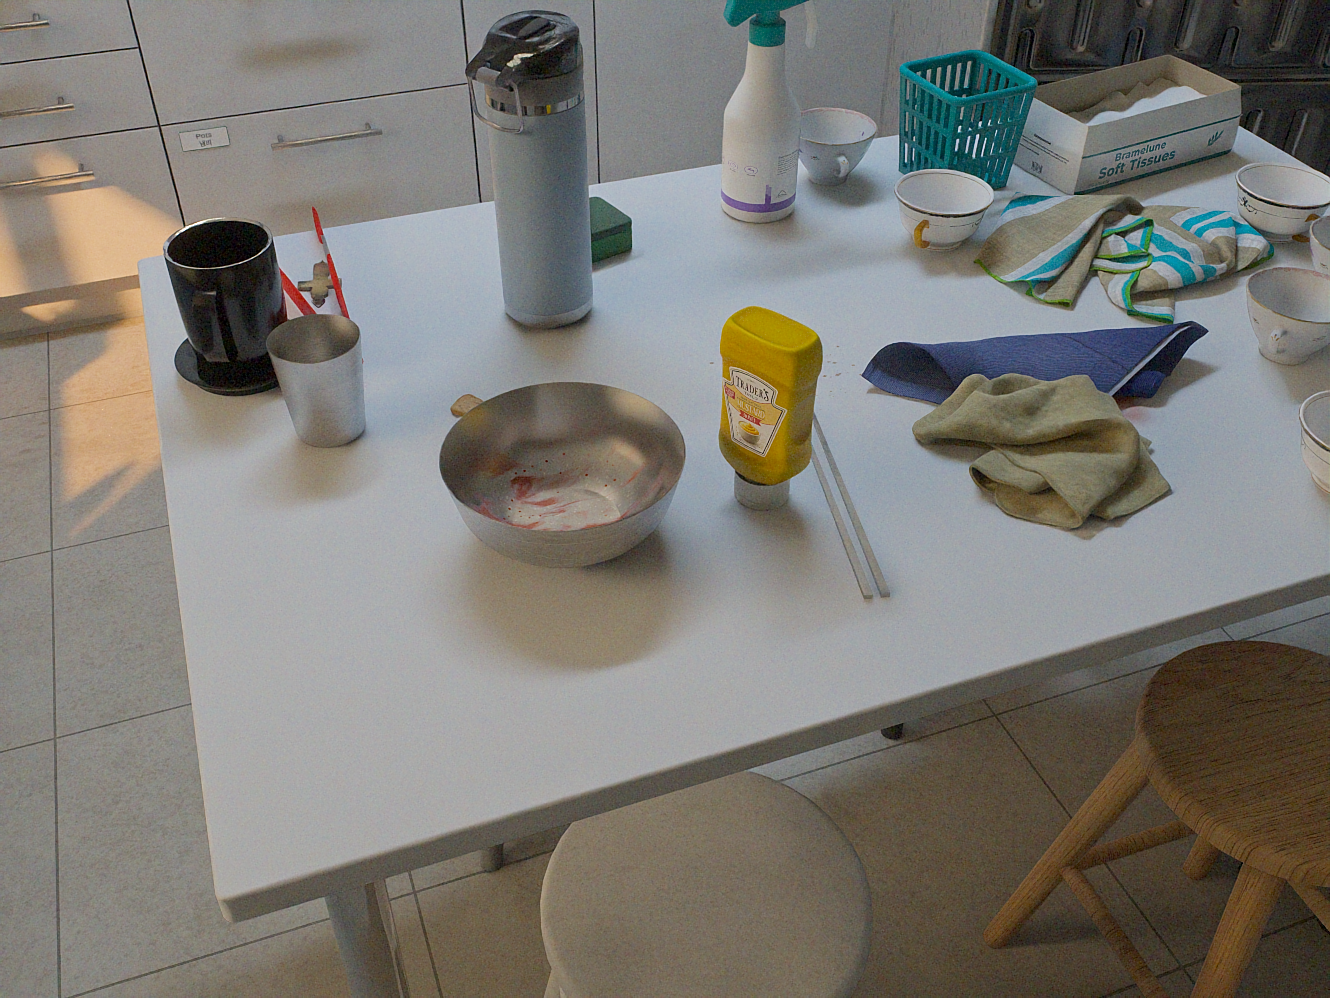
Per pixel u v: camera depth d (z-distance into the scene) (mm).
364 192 2505
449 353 1119
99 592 1957
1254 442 1024
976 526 945
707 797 1117
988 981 1471
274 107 2348
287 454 1009
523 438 971
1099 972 1480
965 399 1048
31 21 2092
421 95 2429
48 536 2055
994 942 1495
